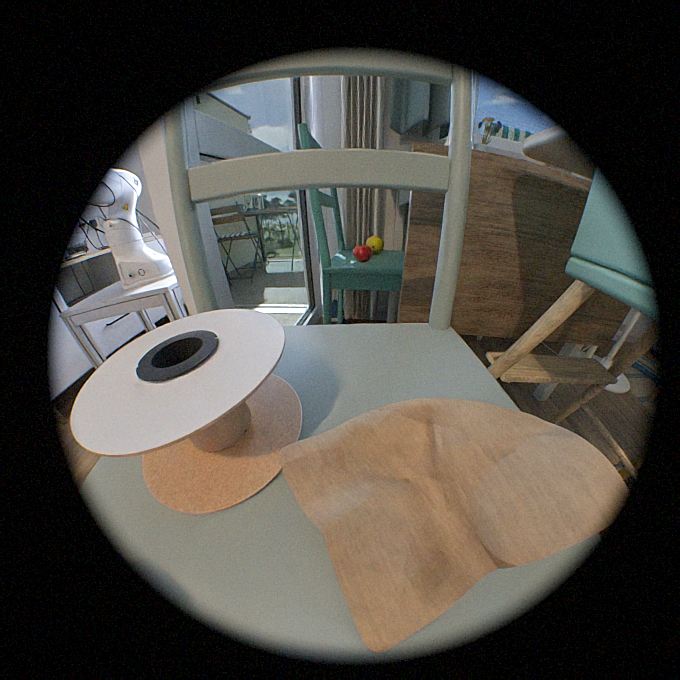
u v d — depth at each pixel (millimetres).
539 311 469
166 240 318
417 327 309
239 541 98
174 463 127
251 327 145
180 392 91
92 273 841
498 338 1155
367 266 636
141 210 964
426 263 439
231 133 347
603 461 57
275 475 129
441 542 98
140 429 71
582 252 202
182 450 137
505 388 815
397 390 203
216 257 403
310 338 282
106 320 752
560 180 291
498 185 325
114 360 111
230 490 118
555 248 373
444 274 267
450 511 109
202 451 138
